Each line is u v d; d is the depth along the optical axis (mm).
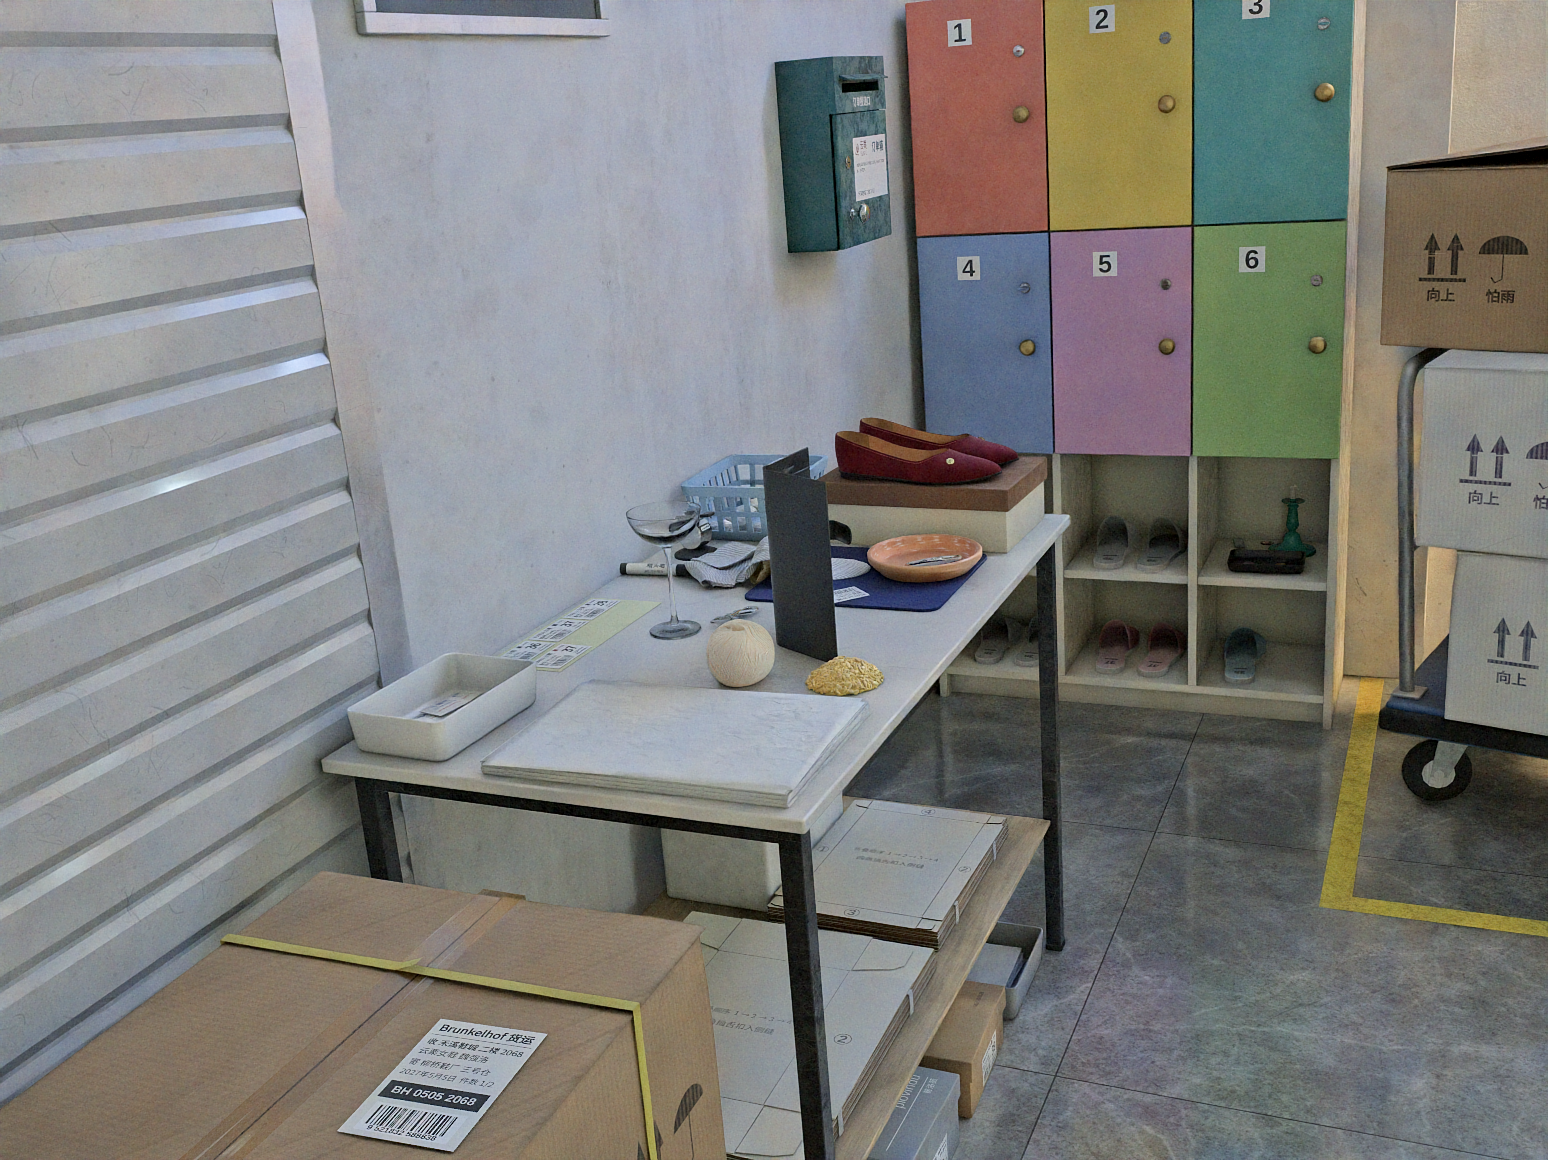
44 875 1357
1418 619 3489
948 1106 2032
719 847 2272
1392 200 2762
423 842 1854
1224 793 3055
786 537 1830
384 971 1364
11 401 1296
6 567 1299
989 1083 2225
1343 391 3112
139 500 1428
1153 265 3142
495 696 1691
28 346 1310
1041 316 3267
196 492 1492
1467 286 2709
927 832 2398
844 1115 1779
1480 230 2670
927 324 3374
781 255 2753
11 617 1312
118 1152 1147
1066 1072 2235
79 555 1368
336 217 1655
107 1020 1426
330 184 1643
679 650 1909
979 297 3309
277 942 1421
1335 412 3085
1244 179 3023
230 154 1510
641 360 2302
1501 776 3033
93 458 1377
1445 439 2652
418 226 1796
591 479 2186
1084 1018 2360
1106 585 3743
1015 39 3118
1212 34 2967
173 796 1491
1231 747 3259
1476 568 2688
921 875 2268
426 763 1629
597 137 2153
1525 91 3173
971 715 3533
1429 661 3067
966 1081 2130
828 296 2967
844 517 2294
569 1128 1182
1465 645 2735
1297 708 3354
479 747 1660
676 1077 1357
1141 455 3612
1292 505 3402
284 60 1570
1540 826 2827
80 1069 1254
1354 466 3445
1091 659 3599
